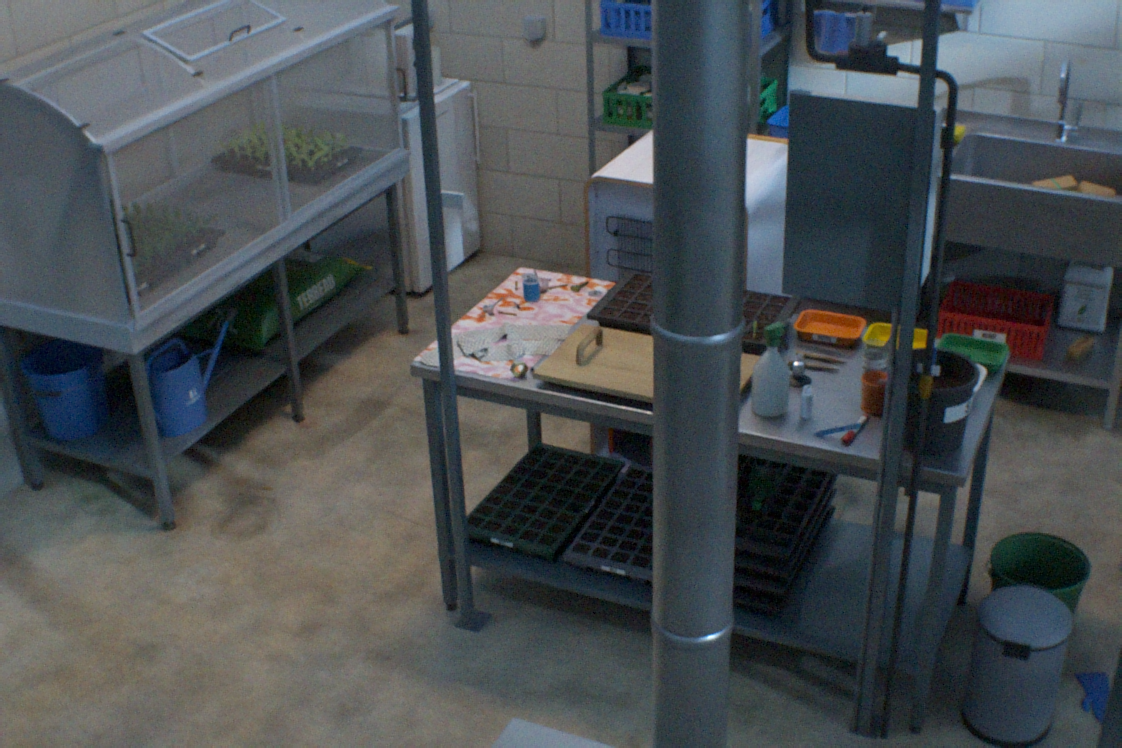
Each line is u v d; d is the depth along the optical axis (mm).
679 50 1628
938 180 4802
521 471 4335
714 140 1674
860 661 3544
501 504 4171
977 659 3543
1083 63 4990
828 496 4071
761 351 3741
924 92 2799
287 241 4839
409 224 5932
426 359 3783
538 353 3794
